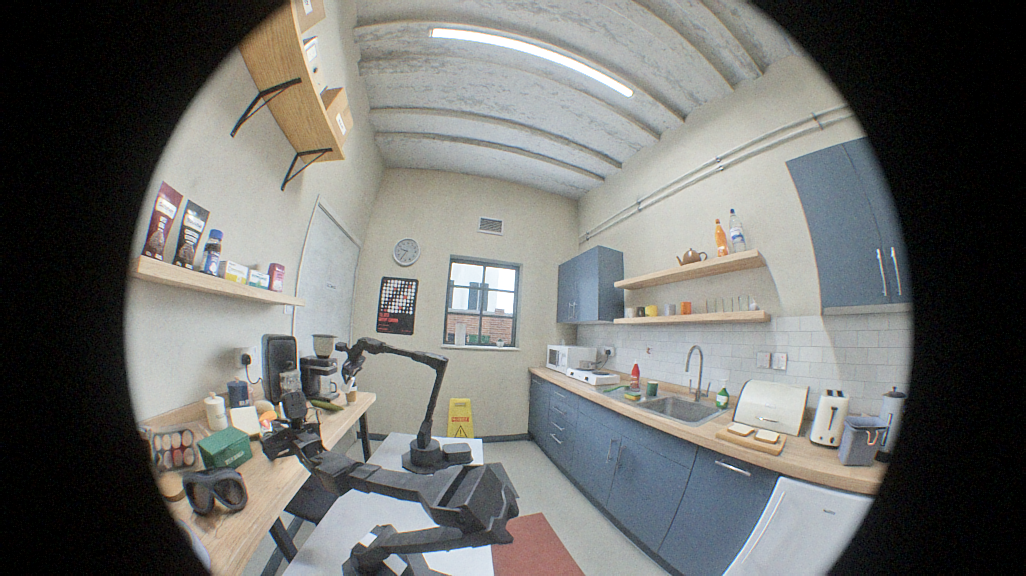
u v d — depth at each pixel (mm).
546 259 2738
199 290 250
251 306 598
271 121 338
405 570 242
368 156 1573
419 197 2263
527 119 1562
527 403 2628
